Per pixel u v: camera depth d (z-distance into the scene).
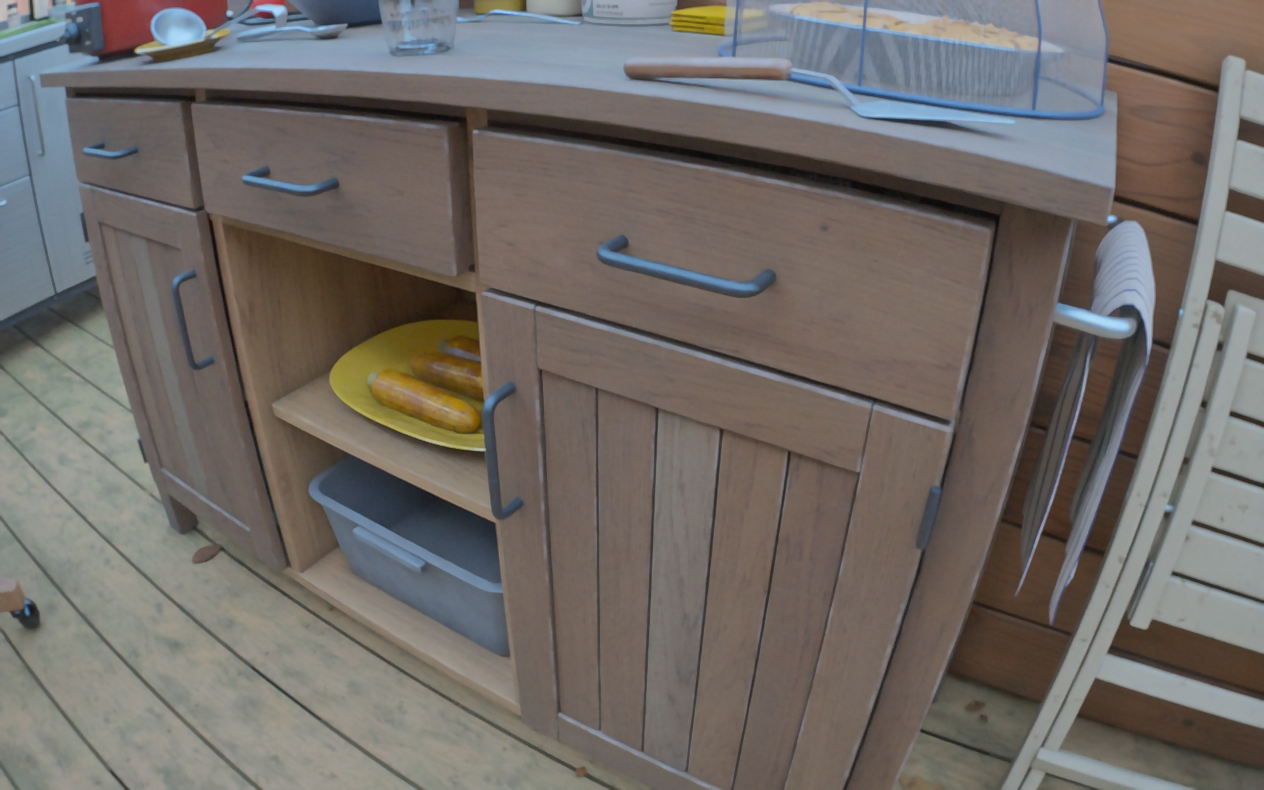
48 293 2.000
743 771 0.785
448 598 1.042
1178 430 0.720
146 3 0.906
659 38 0.769
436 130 0.641
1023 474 0.956
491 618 1.006
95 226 1.080
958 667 1.126
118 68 0.857
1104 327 0.508
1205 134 0.681
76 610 1.229
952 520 0.563
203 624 1.237
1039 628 1.026
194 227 0.906
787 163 0.525
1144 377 0.823
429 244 0.698
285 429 1.084
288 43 0.858
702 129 0.507
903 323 0.504
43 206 1.912
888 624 0.606
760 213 0.526
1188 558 0.757
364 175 0.707
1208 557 0.744
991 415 0.516
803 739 0.711
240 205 0.833
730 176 0.526
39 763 0.939
